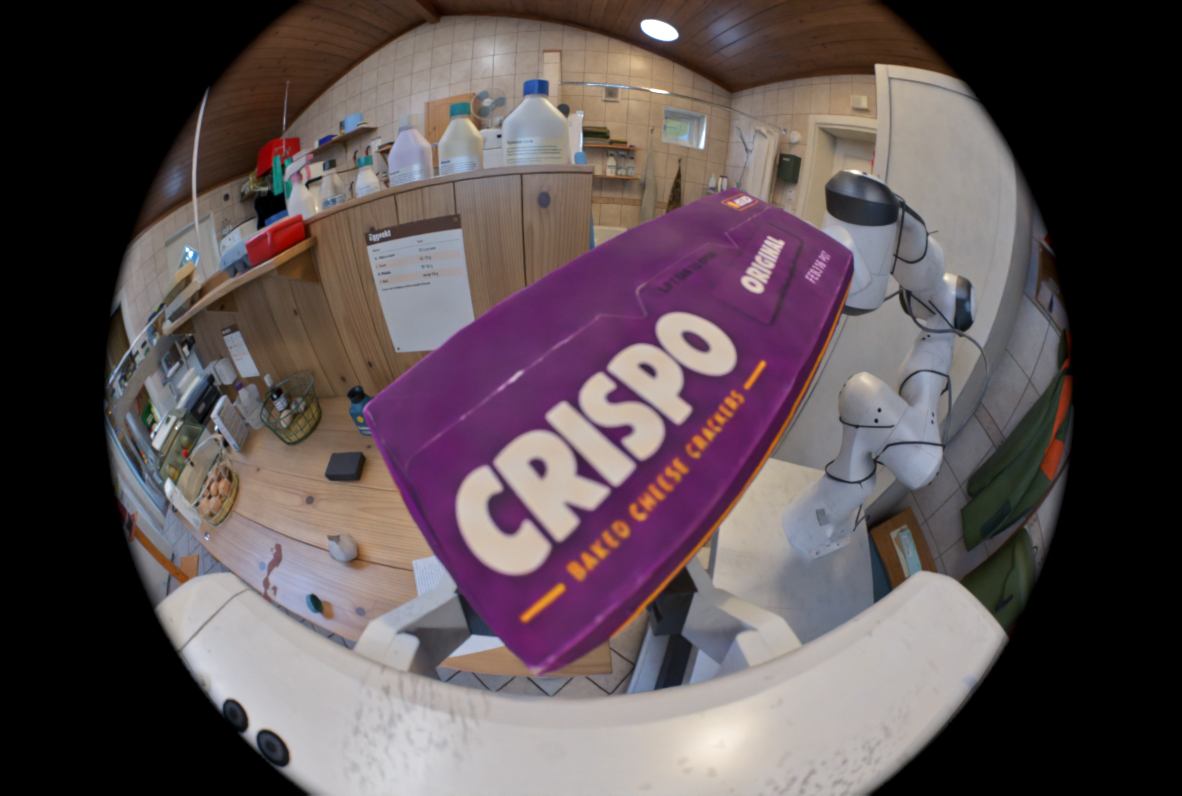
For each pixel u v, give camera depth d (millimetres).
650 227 81
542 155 470
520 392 52
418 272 499
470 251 491
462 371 56
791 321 59
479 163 473
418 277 506
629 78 1740
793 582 466
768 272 69
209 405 524
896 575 591
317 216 368
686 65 1591
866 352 776
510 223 467
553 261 521
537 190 434
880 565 691
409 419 51
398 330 573
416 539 424
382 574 364
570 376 53
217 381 500
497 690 740
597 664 305
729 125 2010
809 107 1011
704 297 63
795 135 1244
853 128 772
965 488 483
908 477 289
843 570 459
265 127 821
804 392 58
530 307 64
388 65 1218
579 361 55
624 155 2280
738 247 75
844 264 75
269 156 1069
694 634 62
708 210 89
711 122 2012
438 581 376
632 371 53
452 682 729
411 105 1640
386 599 334
